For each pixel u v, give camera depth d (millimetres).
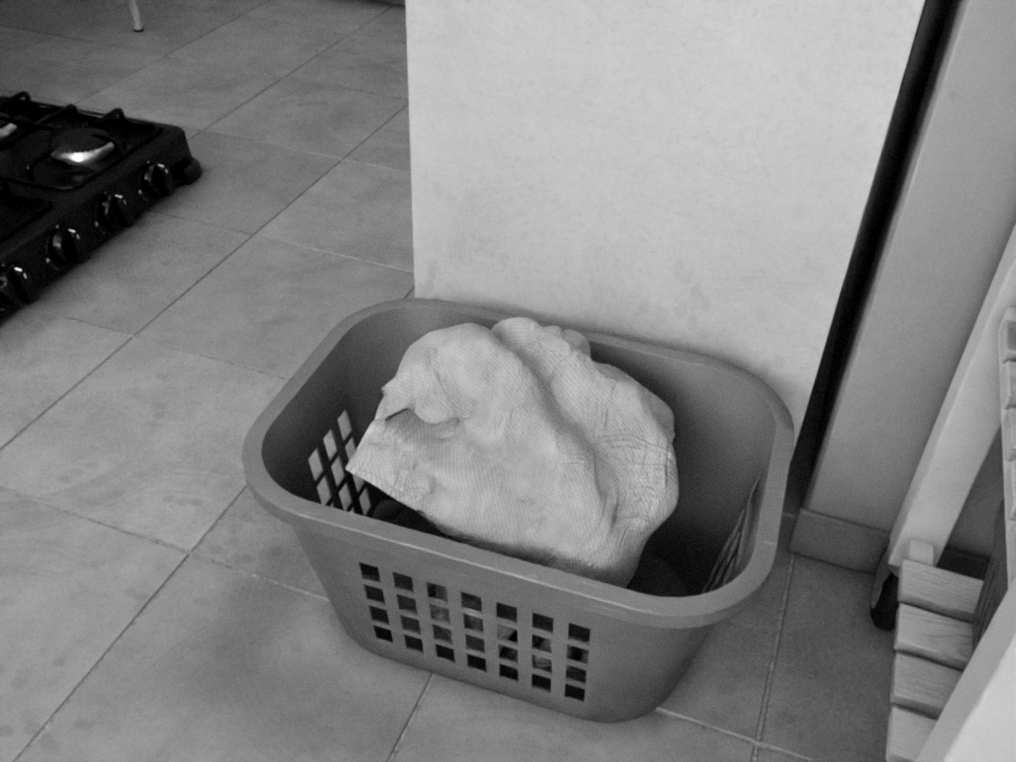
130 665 1026
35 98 2167
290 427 974
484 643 940
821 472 1102
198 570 1129
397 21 2643
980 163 849
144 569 1127
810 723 996
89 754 946
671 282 1103
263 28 2568
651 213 1062
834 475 1098
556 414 879
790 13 894
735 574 882
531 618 876
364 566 1000
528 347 934
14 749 947
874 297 958
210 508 1206
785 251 1032
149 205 1802
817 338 1078
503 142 1076
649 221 1068
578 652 1037
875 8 866
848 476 1092
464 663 986
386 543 832
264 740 963
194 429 1320
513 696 1003
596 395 903
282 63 2377
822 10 883
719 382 1035
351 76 2325
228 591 1106
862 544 1131
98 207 1649
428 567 872
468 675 1002
